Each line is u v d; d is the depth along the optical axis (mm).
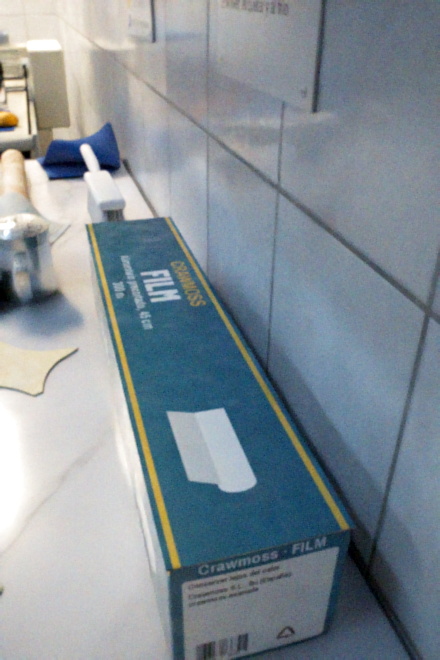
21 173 1041
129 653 337
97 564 389
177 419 367
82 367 588
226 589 293
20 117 1761
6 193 918
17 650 336
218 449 344
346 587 377
